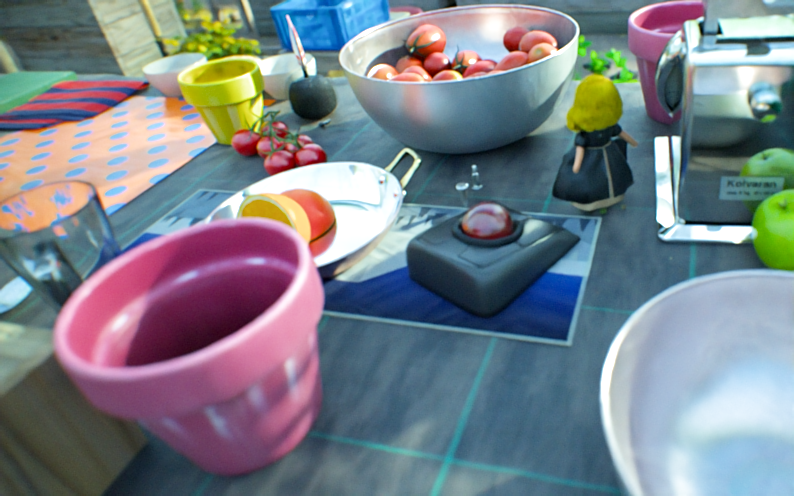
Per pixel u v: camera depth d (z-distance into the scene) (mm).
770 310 377
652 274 507
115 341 359
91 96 1001
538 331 459
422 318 483
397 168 710
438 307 493
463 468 367
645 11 751
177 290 399
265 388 337
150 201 693
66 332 319
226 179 724
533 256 498
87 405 360
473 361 441
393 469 371
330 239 588
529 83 630
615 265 521
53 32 2558
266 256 412
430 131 646
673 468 348
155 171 757
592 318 468
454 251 484
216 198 683
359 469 373
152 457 393
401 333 472
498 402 408
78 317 337
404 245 572
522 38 731
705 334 382
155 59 2740
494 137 666
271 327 317
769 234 464
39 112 961
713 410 378
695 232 536
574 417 392
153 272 389
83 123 924
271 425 358
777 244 459
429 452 379
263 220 396
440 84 600
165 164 772
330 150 768
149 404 297
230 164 759
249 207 536
